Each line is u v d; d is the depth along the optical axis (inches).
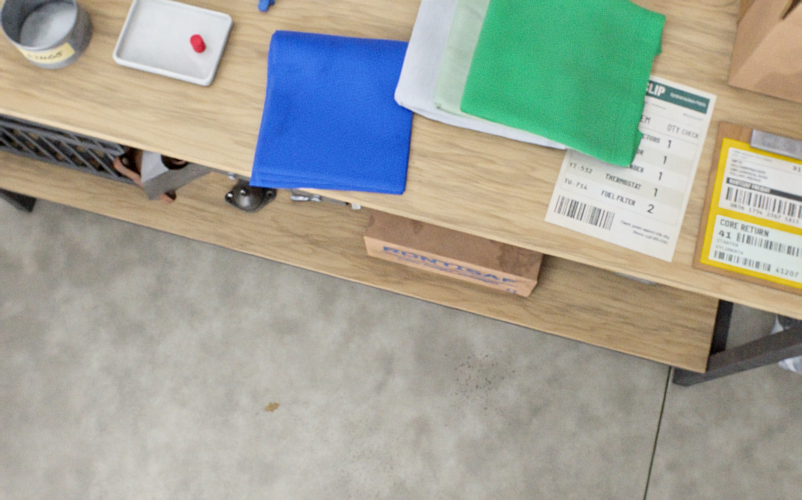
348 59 37.95
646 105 38.33
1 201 73.15
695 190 37.40
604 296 62.62
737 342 70.52
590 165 37.64
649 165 37.65
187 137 37.89
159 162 45.25
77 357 69.99
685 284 36.42
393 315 70.94
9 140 65.32
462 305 62.41
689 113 38.25
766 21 34.57
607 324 62.12
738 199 37.13
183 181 47.10
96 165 64.86
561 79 37.04
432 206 37.17
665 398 69.55
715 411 69.17
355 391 69.44
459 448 68.40
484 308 62.37
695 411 69.17
